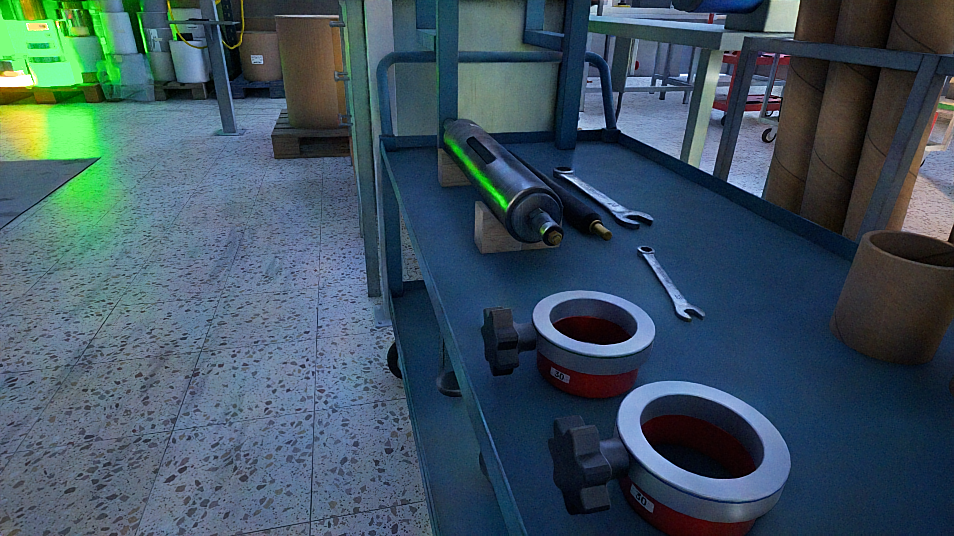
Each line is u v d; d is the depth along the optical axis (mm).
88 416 1196
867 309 497
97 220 2221
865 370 486
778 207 804
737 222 812
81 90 4490
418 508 1000
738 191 883
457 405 962
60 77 4435
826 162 999
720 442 377
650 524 338
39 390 1270
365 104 1433
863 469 381
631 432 340
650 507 332
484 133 872
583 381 437
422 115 1523
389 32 1232
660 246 726
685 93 5087
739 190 881
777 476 311
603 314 497
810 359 500
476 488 800
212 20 3101
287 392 1284
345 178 2803
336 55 3027
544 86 1568
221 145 3361
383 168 1153
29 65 4364
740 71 1118
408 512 992
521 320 550
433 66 1471
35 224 2170
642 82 6469
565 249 710
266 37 4783
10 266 1836
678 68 7017
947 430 419
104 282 1749
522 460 383
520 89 1556
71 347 1426
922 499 359
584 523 337
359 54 1375
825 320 563
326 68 3025
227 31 5527
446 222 787
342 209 2395
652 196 913
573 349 421
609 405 437
